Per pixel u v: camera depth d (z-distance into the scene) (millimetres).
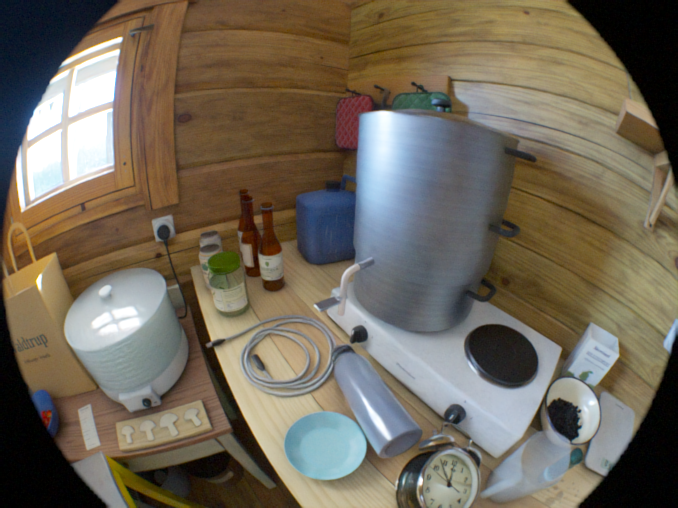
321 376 429
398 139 303
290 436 309
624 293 273
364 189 390
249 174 752
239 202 771
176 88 489
